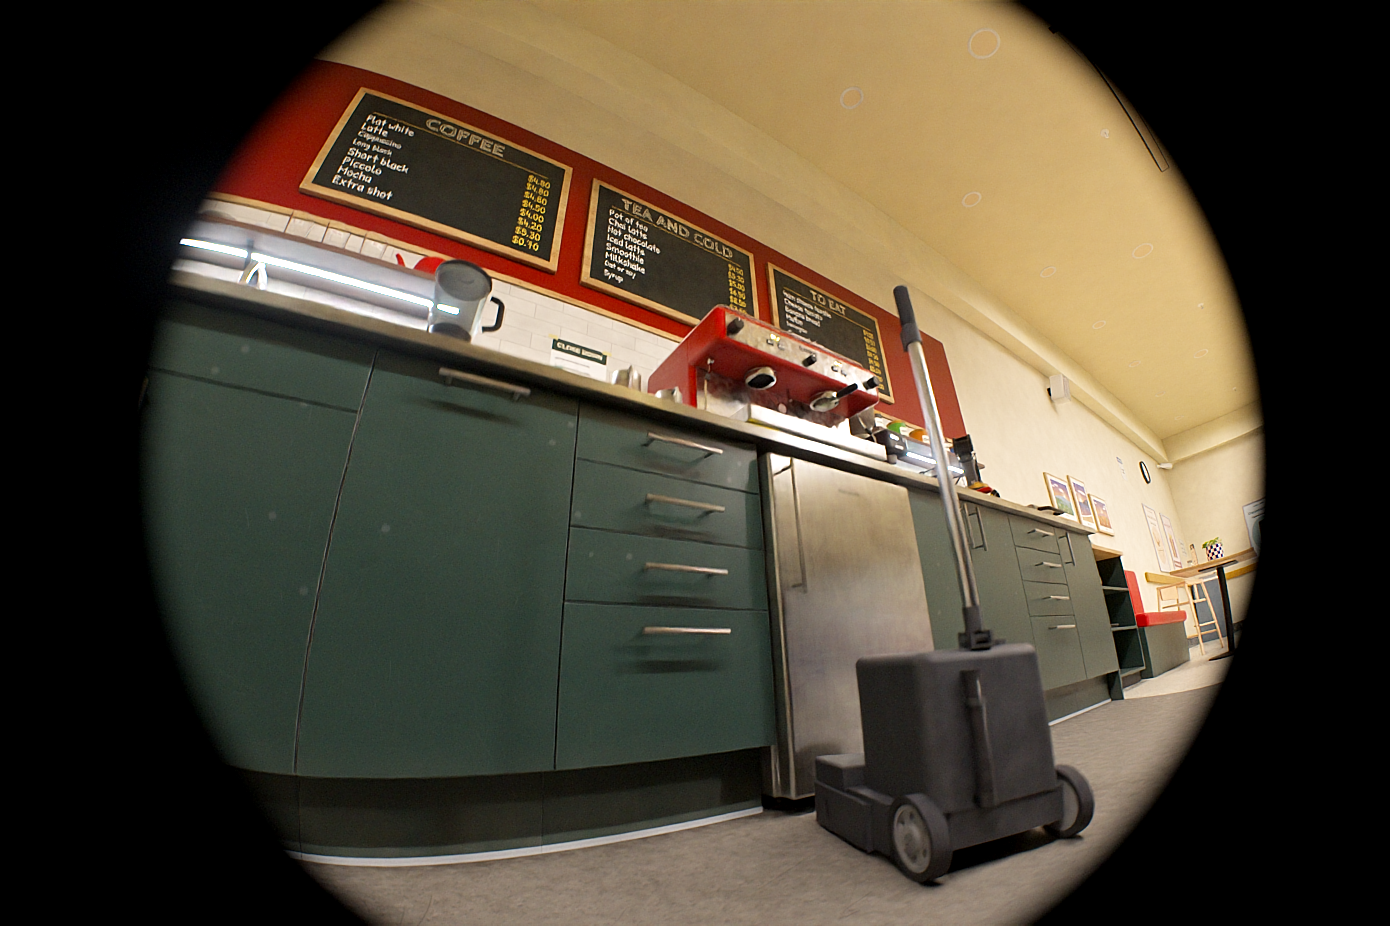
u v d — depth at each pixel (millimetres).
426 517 819
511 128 1975
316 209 1408
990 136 2895
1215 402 6167
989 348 4145
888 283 3434
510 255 1738
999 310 4264
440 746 714
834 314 2795
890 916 527
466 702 757
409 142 1649
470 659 783
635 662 935
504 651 816
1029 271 4035
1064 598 1981
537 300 1766
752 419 1382
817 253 3018
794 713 1043
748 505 1226
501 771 748
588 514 985
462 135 1791
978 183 3242
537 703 815
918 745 706
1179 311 4385
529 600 868
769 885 654
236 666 598
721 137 2631
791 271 2749
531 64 2146
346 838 640
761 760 1076
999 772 679
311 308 779
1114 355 5190
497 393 965
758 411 1403
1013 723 712
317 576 700
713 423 1201
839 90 2677
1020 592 1853
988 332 4199
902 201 3421
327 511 737
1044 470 3946
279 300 752
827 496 1339
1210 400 6117
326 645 677
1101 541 4269
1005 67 2450
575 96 2301
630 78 2372
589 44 2297
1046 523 2222
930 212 3503
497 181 1811
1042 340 4776
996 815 656
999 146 2956
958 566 815
